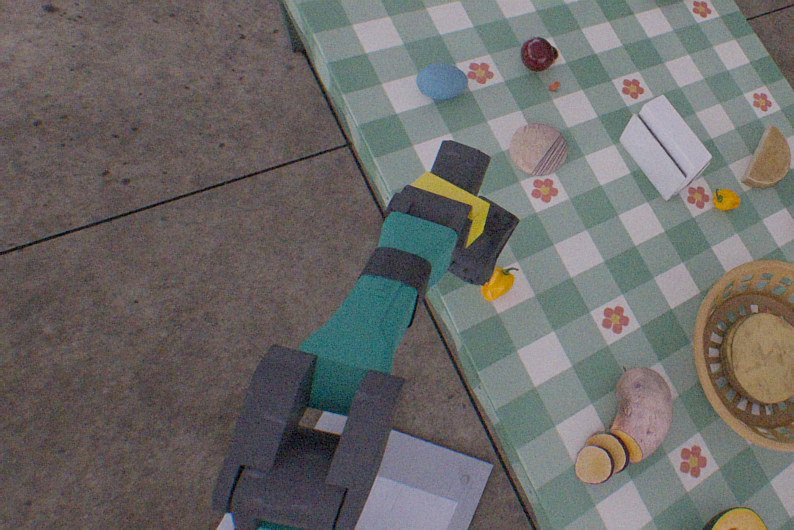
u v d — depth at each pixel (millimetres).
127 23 1624
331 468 421
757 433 919
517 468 878
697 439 944
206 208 1514
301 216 1579
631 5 1245
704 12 1306
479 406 1543
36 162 1433
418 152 975
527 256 968
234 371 1402
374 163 950
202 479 1308
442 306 907
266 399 408
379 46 1025
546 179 1031
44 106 1484
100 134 1500
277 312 1477
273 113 1658
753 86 1269
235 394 1386
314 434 449
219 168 1559
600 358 943
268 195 1573
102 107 1525
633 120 1039
